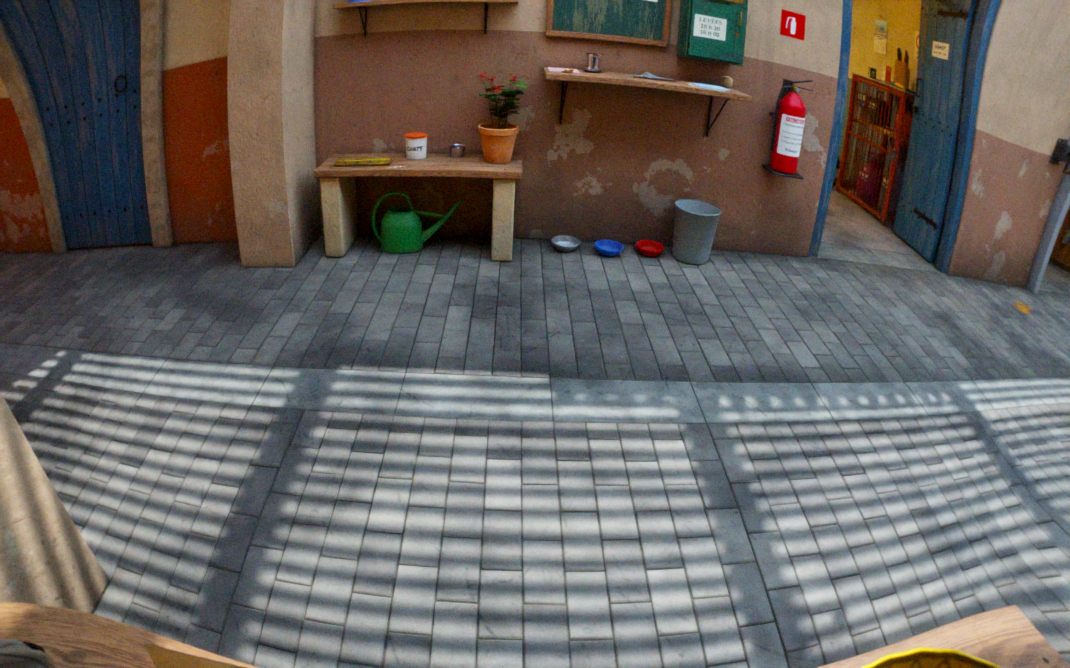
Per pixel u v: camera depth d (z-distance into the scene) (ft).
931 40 9.838
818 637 3.791
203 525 4.373
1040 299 10.599
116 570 3.630
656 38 8.687
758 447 5.854
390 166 8.722
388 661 3.583
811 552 4.602
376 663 3.556
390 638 3.762
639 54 8.872
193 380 6.197
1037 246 10.544
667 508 5.098
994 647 1.091
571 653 3.789
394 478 5.249
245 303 7.852
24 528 2.671
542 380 6.745
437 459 5.490
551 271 9.273
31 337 6.499
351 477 5.175
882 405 6.579
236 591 3.855
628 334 7.722
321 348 6.989
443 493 5.114
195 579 3.841
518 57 8.867
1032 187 9.765
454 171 8.638
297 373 6.524
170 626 3.349
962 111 9.594
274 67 7.347
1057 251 13.604
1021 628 1.132
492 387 6.571
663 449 5.800
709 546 4.707
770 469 5.567
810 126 9.441
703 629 3.961
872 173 13.756
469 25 8.567
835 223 12.881
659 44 8.702
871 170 14.577
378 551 4.470
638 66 8.974
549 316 8.009
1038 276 10.620
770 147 9.656
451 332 7.508
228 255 9.279
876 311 8.892
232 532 4.379
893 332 8.276
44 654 0.802
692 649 3.800
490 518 4.900
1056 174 9.574
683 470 5.539
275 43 7.162
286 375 6.471
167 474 4.832
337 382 6.441
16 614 1.012
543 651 3.788
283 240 8.700
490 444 5.730
